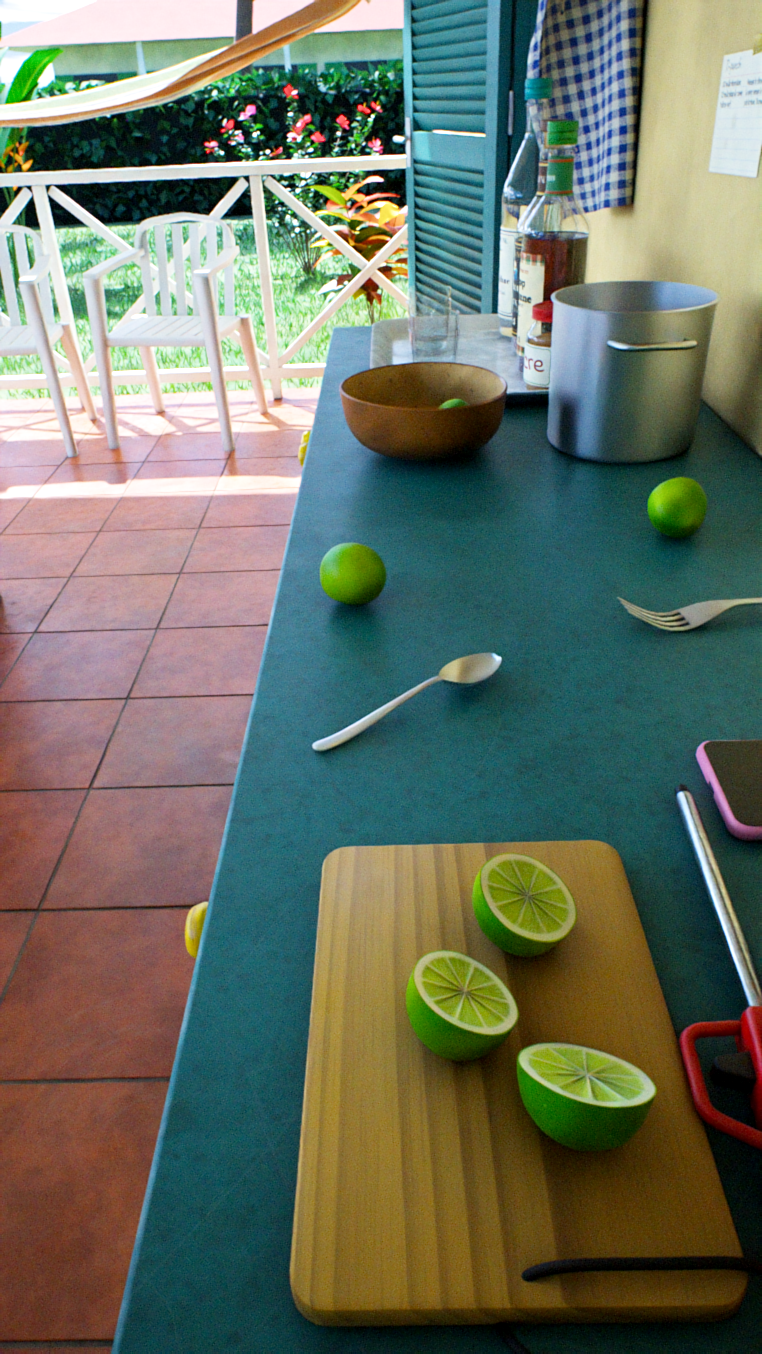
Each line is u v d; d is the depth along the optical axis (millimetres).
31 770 1919
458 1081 328
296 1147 324
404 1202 293
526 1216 288
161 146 10910
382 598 667
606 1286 270
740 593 652
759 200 869
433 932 387
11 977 1470
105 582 2651
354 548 635
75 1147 1224
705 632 609
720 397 989
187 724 2037
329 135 10837
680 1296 267
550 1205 290
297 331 5341
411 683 571
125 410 4104
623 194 1308
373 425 859
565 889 384
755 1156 314
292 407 4038
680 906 410
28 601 2570
